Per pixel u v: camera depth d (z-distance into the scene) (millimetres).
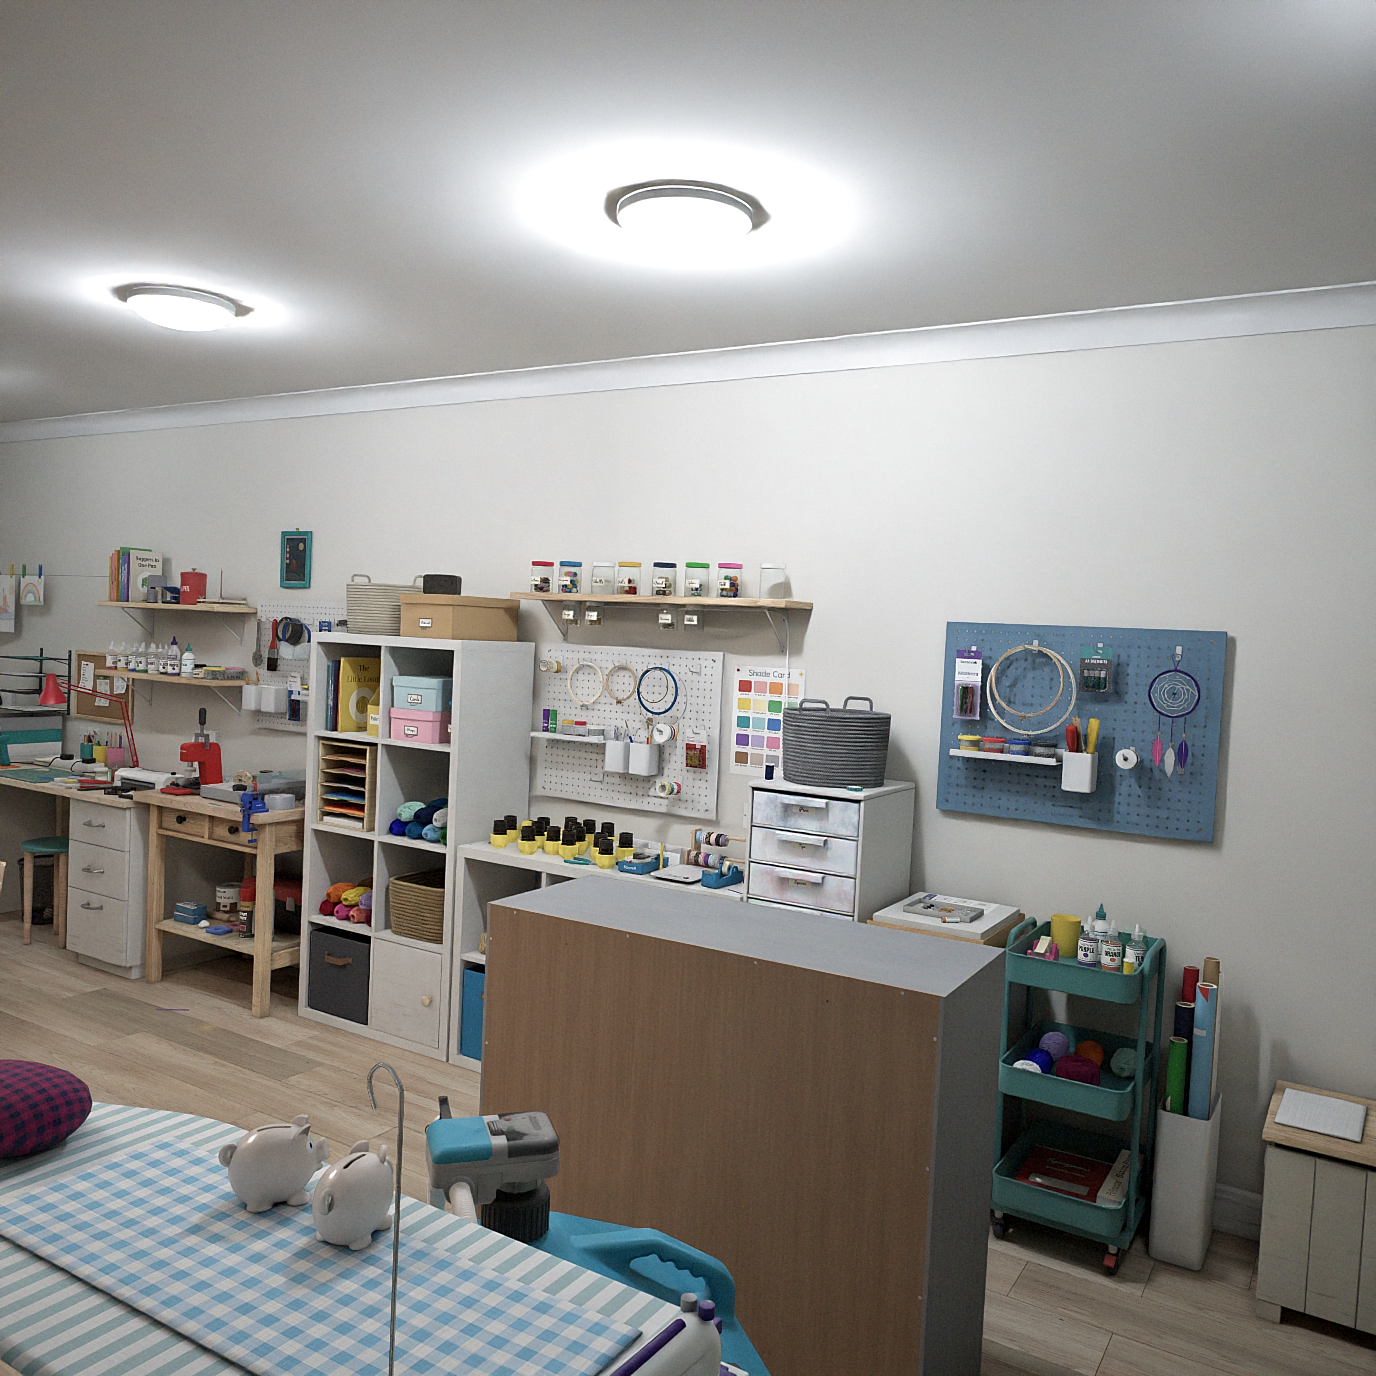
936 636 3454
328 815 4357
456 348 3912
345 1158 1139
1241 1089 3034
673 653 3912
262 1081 3725
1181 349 3088
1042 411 3282
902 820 3398
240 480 5124
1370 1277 2532
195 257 3046
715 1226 2255
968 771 3381
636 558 4018
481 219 2657
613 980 2370
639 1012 2339
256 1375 924
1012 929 2998
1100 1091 2768
